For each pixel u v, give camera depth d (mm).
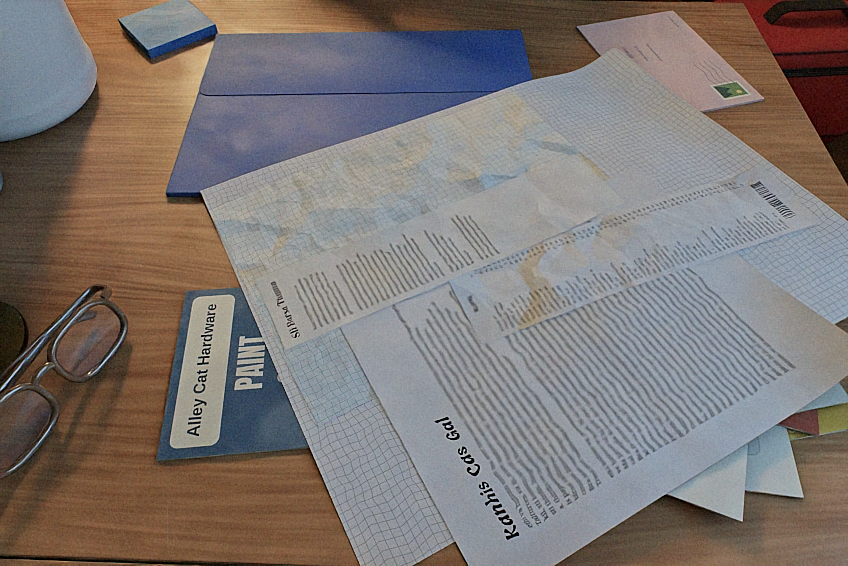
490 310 419
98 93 578
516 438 360
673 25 645
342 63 597
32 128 525
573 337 399
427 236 462
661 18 653
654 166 500
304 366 394
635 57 609
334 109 554
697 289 419
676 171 495
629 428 358
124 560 329
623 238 449
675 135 530
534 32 641
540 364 389
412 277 437
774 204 471
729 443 353
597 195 479
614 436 355
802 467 356
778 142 533
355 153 512
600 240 450
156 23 635
